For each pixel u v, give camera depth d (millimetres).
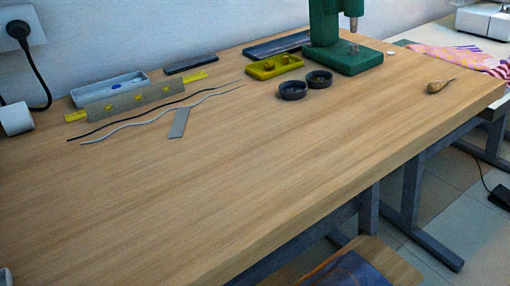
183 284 416
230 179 568
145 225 495
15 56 780
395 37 1481
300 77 878
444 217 1604
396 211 1590
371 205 1207
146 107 786
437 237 1513
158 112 764
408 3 1559
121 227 494
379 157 597
